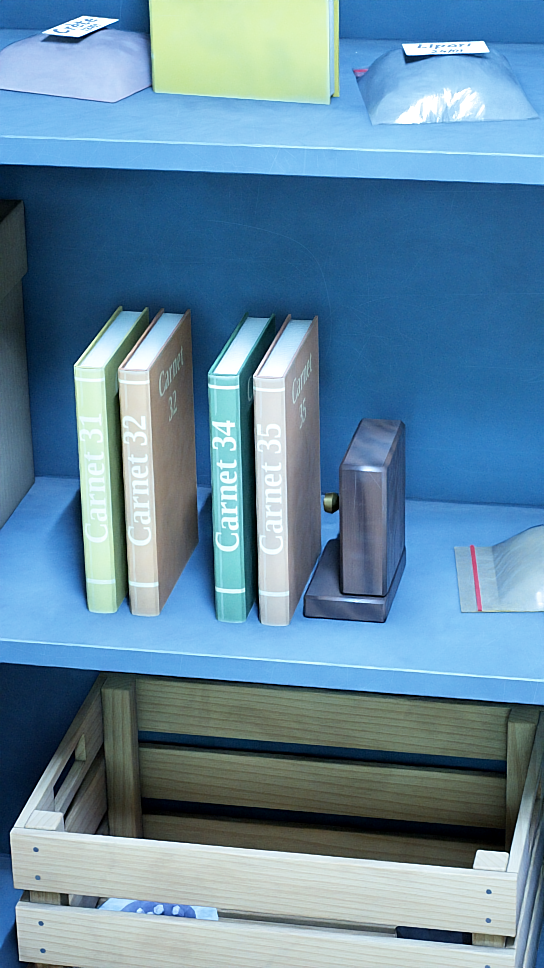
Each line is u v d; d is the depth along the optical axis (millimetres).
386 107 1621
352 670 1721
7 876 2162
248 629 1773
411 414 1951
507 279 1890
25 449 1987
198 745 2113
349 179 1883
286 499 1739
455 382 1933
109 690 2053
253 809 2128
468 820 2063
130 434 1739
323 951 1840
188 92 1696
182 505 1848
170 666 1749
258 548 1758
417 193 1877
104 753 2090
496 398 1931
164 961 1872
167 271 1943
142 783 2112
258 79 1676
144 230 1933
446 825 2096
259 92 1679
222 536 1757
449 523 1932
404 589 1827
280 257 1920
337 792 2077
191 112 1656
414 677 1714
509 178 1557
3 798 2175
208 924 1853
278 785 2086
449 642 1749
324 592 1785
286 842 2107
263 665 1734
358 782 2069
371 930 2062
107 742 2074
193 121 1635
